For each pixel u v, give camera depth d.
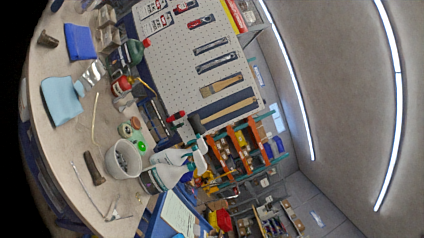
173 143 0.666
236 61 0.622
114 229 0.193
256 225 3.694
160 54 0.553
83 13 0.228
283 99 4.244
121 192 0.302
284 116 4.649
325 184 3.438
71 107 0.206
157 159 0.542
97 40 0.354
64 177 0.125
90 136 0.266
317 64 2.156
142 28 0.503
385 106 1.126
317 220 2.960
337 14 1.228
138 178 0.416
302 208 3.605
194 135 0.658
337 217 2.689
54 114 0.129
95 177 0.218
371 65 1.140
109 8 0.364
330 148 2.735
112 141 0.363
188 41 0.564
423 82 0.486
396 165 1.040
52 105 0.123
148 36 0.520
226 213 2.554
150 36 0.522
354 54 1.327
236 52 0.613
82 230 0.165
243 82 0.647
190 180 1.861
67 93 0.193
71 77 0.215
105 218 0.189
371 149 1.538
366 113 1.496
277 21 2.569
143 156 0.517
